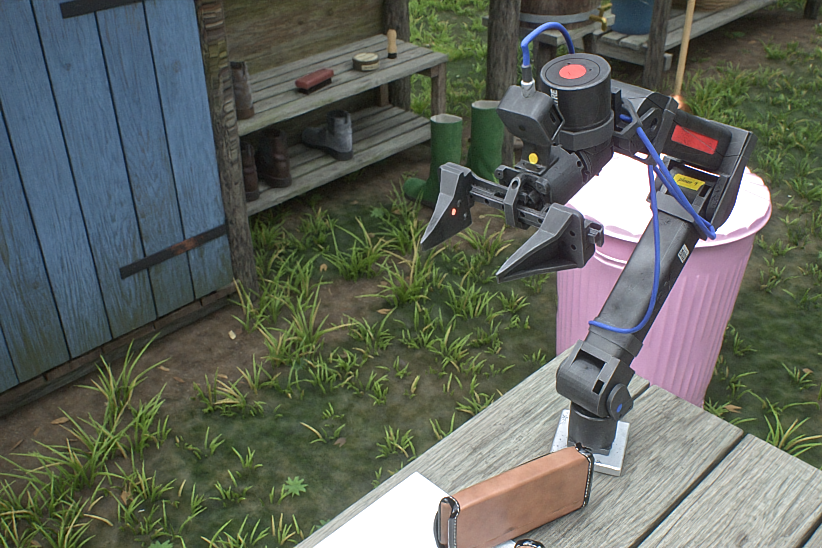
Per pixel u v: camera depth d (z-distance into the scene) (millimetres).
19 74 1930
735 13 4454
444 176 808
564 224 731
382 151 3306
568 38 798
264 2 3167
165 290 2441
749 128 3799
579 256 756
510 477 972
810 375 2400
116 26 2047
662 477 1098
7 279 2094
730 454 1130
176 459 2166
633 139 837
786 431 2218
